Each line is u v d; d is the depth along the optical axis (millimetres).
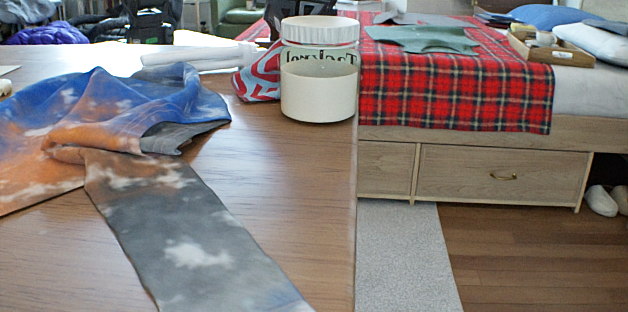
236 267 248
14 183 322
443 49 1860
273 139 416
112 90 461
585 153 1750
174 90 535
